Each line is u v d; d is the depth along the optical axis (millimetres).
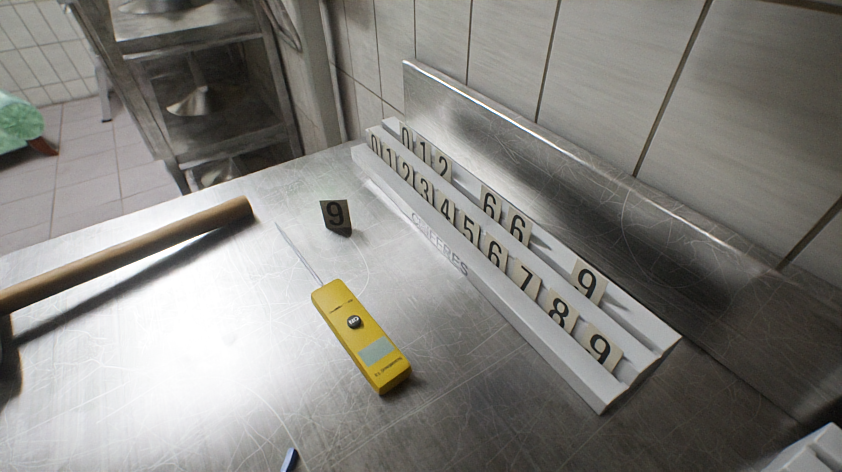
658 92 299
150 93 1737
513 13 388
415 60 555
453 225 421
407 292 379
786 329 265
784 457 249
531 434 281
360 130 871
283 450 278
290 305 371
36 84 2765
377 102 740
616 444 275
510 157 440
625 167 348
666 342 281
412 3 525
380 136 519
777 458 260
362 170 533
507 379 312
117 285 394
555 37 358
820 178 238
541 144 392
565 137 393
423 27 525
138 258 399
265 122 1373
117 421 296
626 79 316
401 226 448
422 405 299
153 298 381
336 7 733
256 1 1084
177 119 1413
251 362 329
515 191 456
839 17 207
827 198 239
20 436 290
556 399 299
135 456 278
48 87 2808
